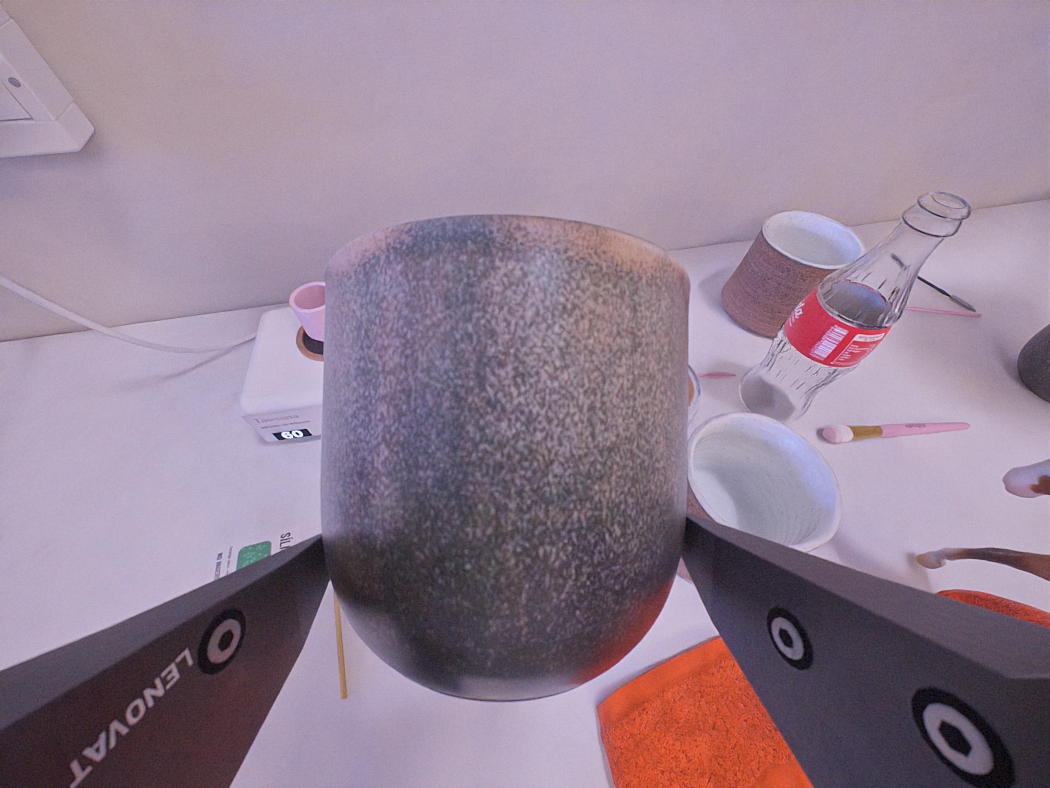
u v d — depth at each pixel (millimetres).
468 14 259
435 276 63
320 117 285
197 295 371
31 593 248
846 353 254
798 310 270
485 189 354
